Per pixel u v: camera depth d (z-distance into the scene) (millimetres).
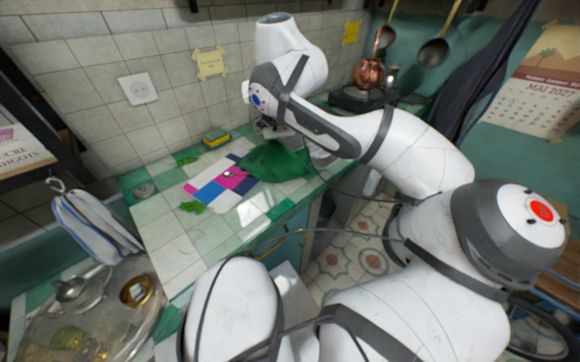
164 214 589
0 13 413
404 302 203
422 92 1223
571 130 881
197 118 803
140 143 708
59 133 546
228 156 790
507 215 197
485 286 203
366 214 1622
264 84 347
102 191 715
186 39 642
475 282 206
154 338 613
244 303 197
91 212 506
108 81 568
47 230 663
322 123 329
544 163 987
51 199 628
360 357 169
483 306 204
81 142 603
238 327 182
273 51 405
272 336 175
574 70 807
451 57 1056
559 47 807
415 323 188
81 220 496
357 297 214
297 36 383
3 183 411
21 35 443
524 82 914
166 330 627
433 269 236
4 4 411
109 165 677
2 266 631
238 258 246
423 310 196
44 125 406
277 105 359
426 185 305
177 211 597
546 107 901
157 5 565
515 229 192
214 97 806
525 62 886
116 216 561
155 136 730
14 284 678
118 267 769
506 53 747
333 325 201
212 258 492
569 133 889
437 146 298
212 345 174
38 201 609
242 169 715
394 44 1215
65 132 550
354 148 326
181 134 792
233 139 884
